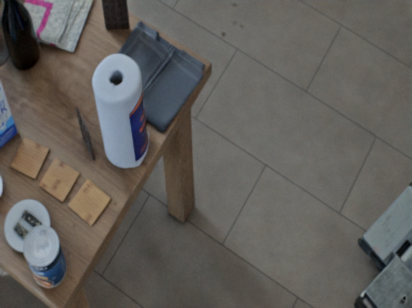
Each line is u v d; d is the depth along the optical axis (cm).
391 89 301.2
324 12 315.6
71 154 210.2
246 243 276.3
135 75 188.9
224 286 270.1
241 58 306.8
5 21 206.8
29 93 217.8
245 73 304.0
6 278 271.0
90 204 203.7
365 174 286.8
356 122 295.5
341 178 286.2
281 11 315.7
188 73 219.0
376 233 263.7
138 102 191.0
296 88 301.3
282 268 272.6
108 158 209.0
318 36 310.9
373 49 308.6
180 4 317.1
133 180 207.1
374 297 243.1
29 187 206.3
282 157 289.7
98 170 208.3
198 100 299.3
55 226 201.9
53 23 225.2
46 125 213.7
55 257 186.7
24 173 207.4
